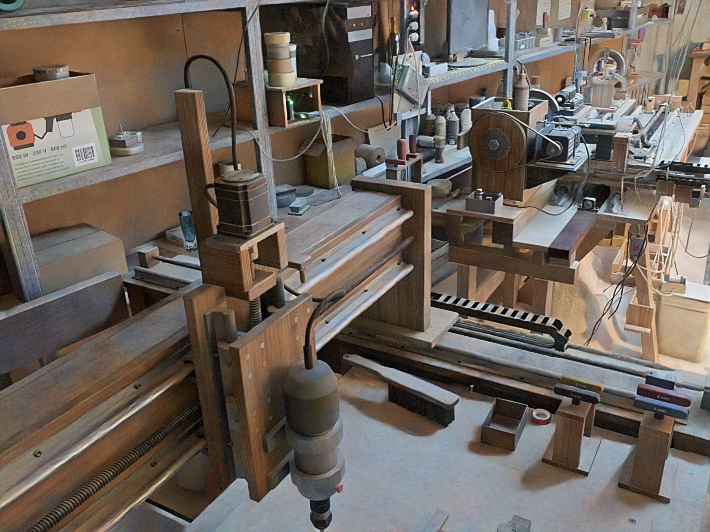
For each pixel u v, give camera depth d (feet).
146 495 2.946
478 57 13.329
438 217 8.882
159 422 3.092
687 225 15.568
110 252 7.483
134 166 7.134
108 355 3.001
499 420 4.765
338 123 11.470
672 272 13.357
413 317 5.243
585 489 4.130
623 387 4.842
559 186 9.782
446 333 5.631
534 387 4.884
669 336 10.484
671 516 3.908
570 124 8.546
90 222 8.407
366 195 4.892
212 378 3.037
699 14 21.841
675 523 3.860
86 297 6.542
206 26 9.003
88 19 6.380
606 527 3.776
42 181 6.608
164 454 3.135
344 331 5.694
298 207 9.825
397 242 4.953
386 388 5.182
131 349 3.041
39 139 6.485
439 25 12.997
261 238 2.880
